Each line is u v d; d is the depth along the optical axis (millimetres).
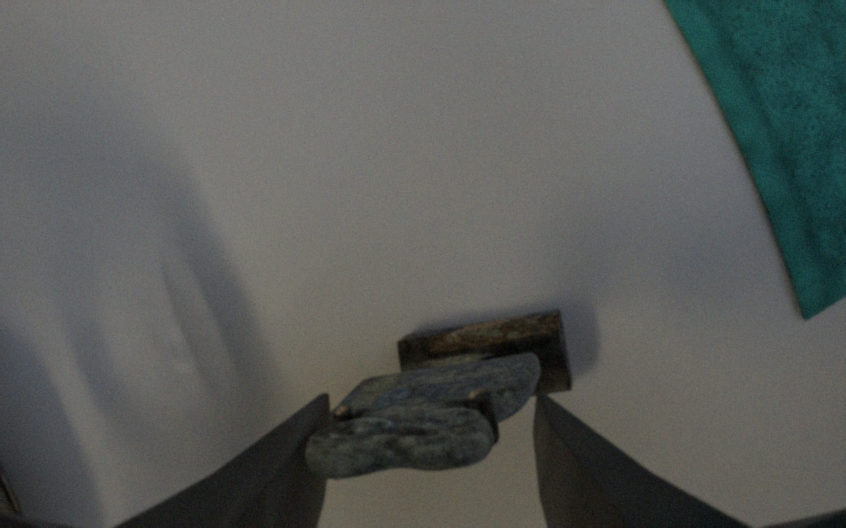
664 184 142
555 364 146
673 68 138
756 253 137
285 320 175
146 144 182
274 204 172
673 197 142
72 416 208
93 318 198
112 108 185
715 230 140
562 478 99
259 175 172
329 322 171
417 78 156
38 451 220
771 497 141
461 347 153
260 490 84
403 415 99
